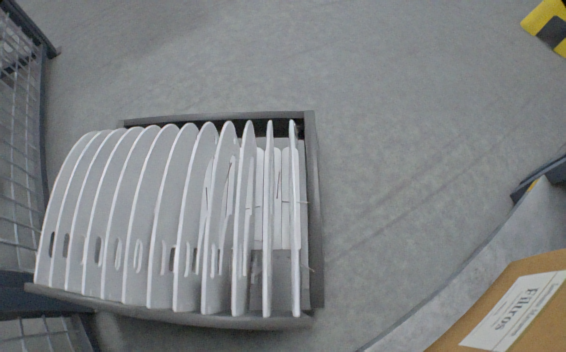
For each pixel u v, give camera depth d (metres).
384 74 0.736
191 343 0.486
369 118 0.677
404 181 0.613
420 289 0.521
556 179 0.439
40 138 0.573
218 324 0.258
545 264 0.288
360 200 0.597
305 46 0.776
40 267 0.279
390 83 0.723
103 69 0.774
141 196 0.328
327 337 0.492
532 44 0.864
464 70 0.761
